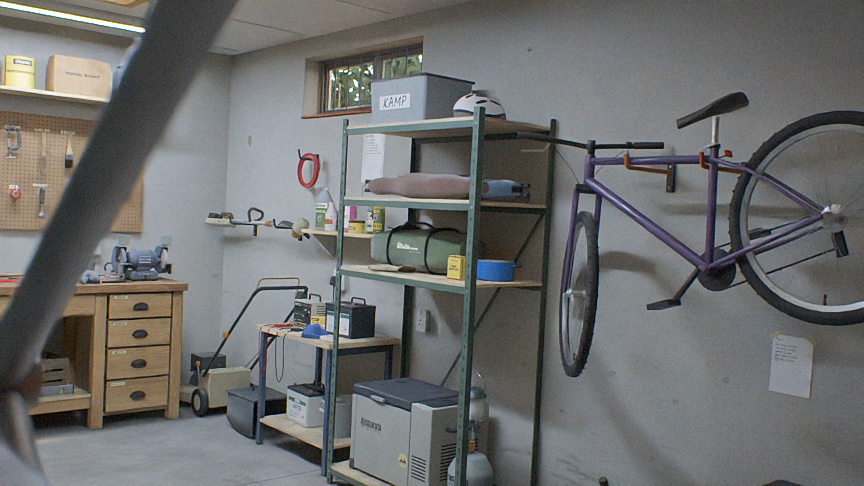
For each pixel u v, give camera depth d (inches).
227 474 172.34
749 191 110.57
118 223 225.85
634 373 137.91
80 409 218.83
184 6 13.52
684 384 130.84
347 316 180.01
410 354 181.78
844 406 112.44
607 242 142.43
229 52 240.68
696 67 130.06
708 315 127.88
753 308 122.41
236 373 221.69
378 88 165.48
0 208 206.30
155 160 232.71
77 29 216.84
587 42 146.31
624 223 139.85
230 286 244.67
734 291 124.71
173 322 212.60
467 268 139.56
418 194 154.97
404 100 159.41
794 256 106.35
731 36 125.67
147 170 231.37
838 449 112.95
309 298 199.20
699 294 129.09
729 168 119.81
